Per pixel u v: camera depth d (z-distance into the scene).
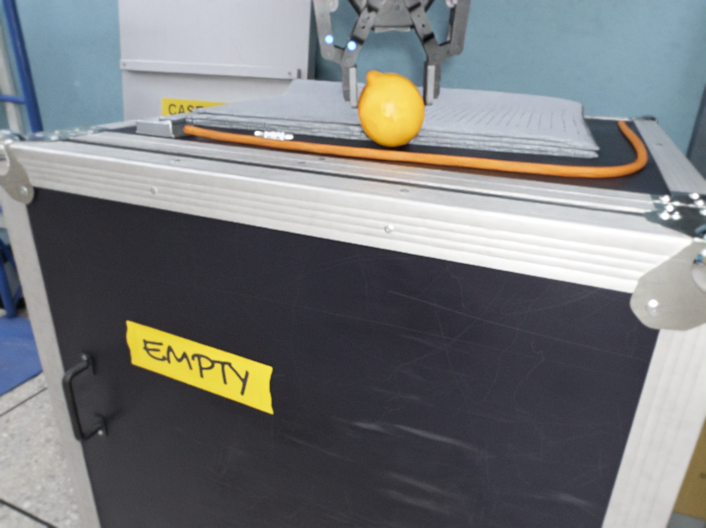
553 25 0.886
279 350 0.419
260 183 0.368
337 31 1.038
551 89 0.921
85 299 0.498
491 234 0.313
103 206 0.442
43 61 1.384
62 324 0.527
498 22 0.918
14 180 0.473
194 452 0.514
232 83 1.114
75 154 0.433
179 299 0.445
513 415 0.353
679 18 0.814
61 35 1.327
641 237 0.280
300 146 0.474
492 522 0.393
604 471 0.340
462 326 0.345
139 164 0.407
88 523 0.654
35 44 1.374
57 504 0.898
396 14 0.446
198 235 0.410
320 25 0.447
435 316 0.350
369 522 0.448
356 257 0.359
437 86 0.482
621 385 0.315
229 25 1.085
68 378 0.511
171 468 0.540
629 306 0.297
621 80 0.874
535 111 0.703
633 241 0.283
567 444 0.344
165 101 1.194
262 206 0.374
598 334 0.310
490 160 0.423
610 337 0.308
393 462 0.412
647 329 0.298
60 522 0.864
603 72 0.881
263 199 0.371
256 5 1.051
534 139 0.506
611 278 0.294
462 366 0.356
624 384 0.314
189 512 0.556
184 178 0.394
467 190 0.361
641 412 0.315
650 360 0.303
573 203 0.337
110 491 0.607
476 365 0.351
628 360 0.308
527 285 0.317
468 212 0.314
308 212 0.360
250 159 0.430
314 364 0.409
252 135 0.553
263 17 1.051
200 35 1.118
